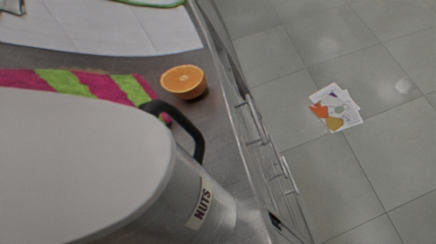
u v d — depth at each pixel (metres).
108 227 0.196
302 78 1.696
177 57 0.516
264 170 0.641
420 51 1.786
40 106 0.225
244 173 0.396
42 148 0.206
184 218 0.255
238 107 0.655
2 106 0.222
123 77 0.478
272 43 1.869
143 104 0.273
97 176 0.200
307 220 1.276
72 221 0.193
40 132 0.212
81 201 0.195
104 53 0.505
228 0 2.103
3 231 0.189
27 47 0.495
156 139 0.225
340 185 1.354
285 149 1.459
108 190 0.199
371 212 1.285
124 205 0.199
